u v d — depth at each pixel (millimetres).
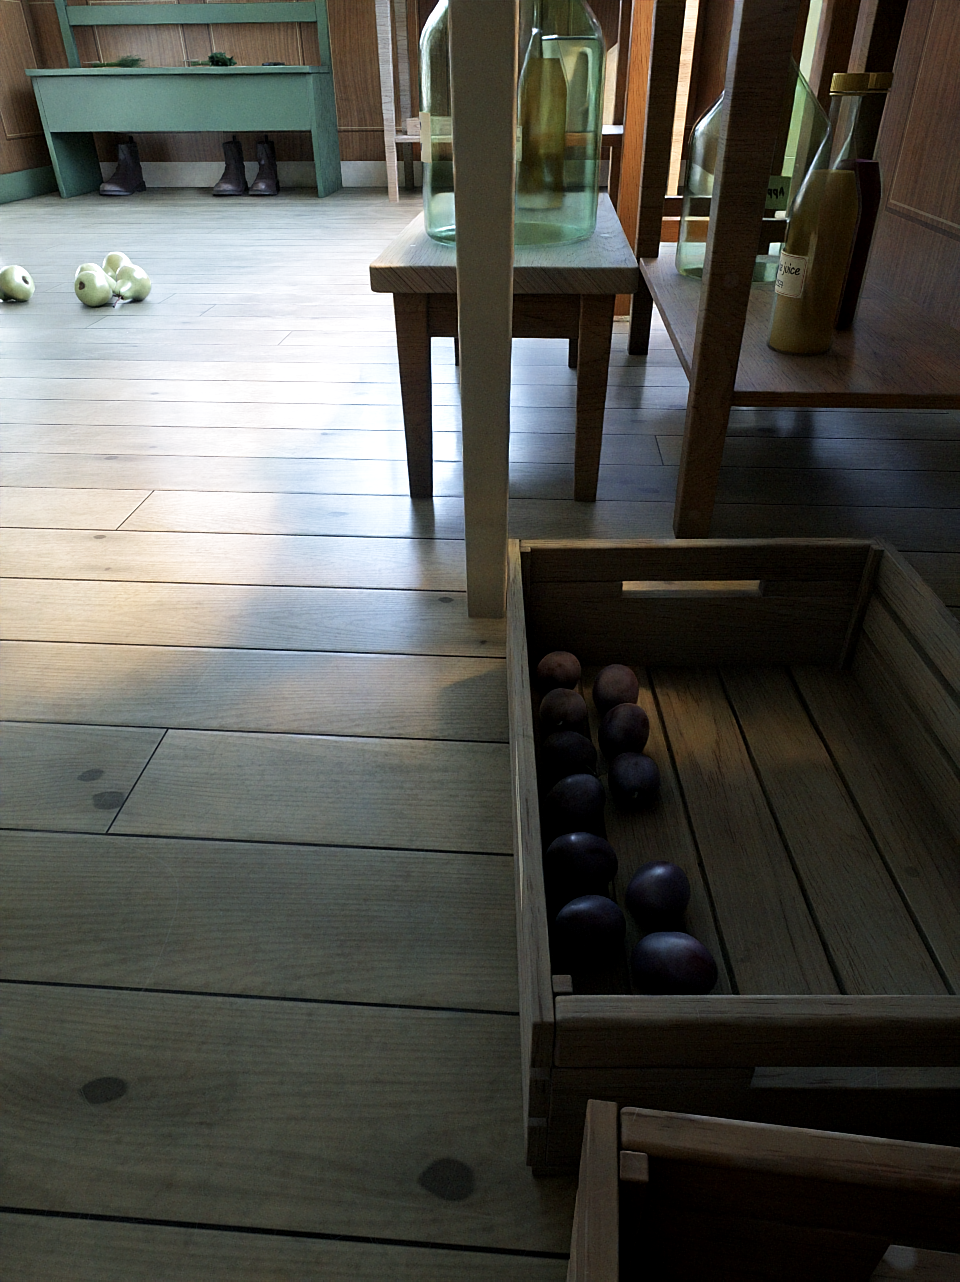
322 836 558
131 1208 376
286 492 1020
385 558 879
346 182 3819
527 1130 363
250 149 3774
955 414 1214
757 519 947
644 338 1487
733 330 782
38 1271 356
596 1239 216
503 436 681
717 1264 266
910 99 1402
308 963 479
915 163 1374
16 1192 381
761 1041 324
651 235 1395
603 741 596
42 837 560
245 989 465
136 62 3399
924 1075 347
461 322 634
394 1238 365
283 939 492
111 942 491
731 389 813
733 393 821
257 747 633
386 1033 443
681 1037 323
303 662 724
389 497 1005
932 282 1298
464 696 683
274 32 3527
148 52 3600
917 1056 329
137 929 499
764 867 523
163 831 563
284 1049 436
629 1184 228
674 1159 234
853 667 686
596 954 451
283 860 542
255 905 512
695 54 3461
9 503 1001
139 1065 430
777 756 607
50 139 3424
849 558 644
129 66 3424
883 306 1106
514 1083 421
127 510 982
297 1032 444
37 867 539
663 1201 248
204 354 1531
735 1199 242
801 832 547
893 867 522
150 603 808
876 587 660
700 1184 239
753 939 480
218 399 1317
